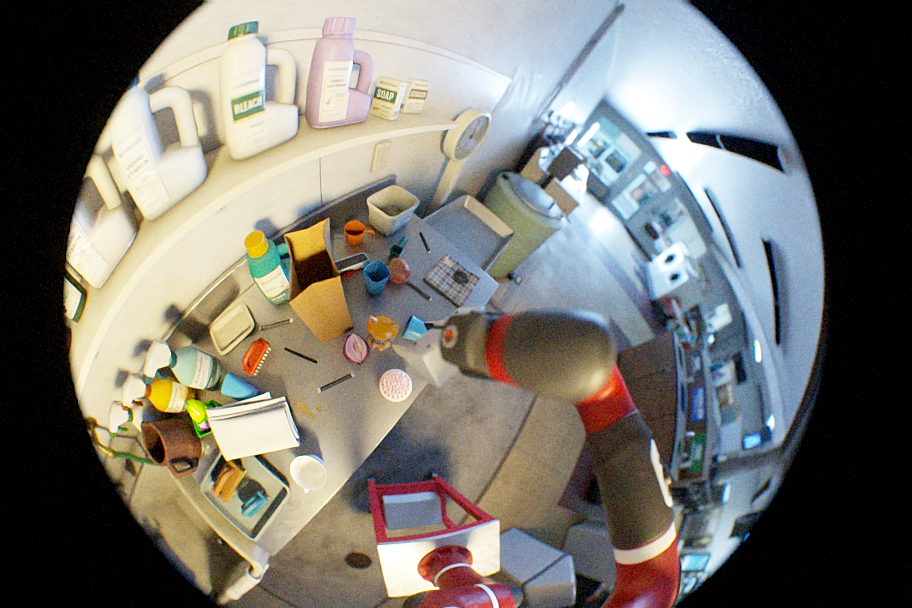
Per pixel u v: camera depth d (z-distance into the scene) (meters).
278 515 0.245
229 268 0.387
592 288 2.871
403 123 0.377
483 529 0.473
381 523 0.493
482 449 1.342
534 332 0.186
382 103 0.333
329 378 0.489
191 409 0.210
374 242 0.725
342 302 0.416
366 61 0.214
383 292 0.656
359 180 0.644
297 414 0.412
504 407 1.558
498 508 1.128
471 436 1.366
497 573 0.610
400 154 0.703
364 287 0.640
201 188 0.144
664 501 0.081
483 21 0.295
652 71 0.721
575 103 1.965
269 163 0.204
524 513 1.144
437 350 0.278
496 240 1.296
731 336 4.059
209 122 0.125
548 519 1.145
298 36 0.117
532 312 0.211
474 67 0.508
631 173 4.851
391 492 0.855
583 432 1.695
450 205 1.177
